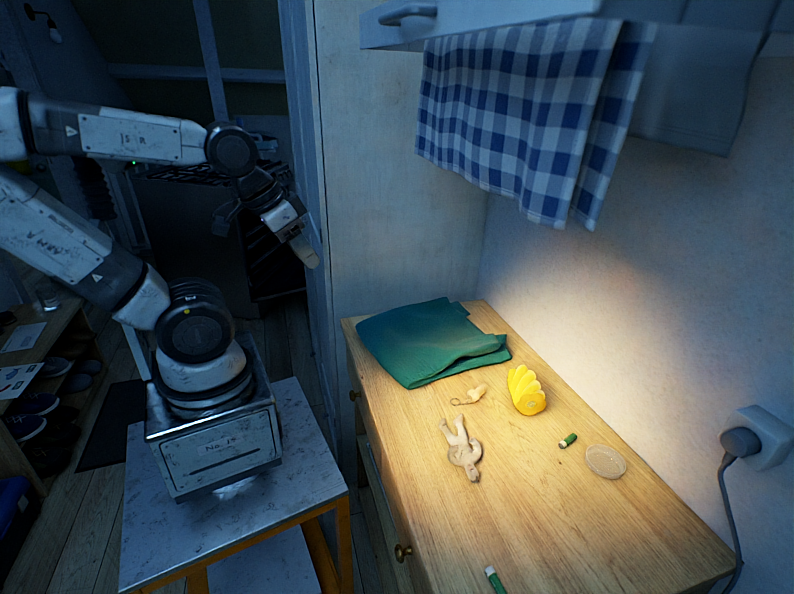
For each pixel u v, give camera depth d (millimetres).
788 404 569
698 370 688
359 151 1080
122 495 1655
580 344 958
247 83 4333
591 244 884
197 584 1184
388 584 1331
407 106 1062
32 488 1555
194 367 670
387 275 1293
